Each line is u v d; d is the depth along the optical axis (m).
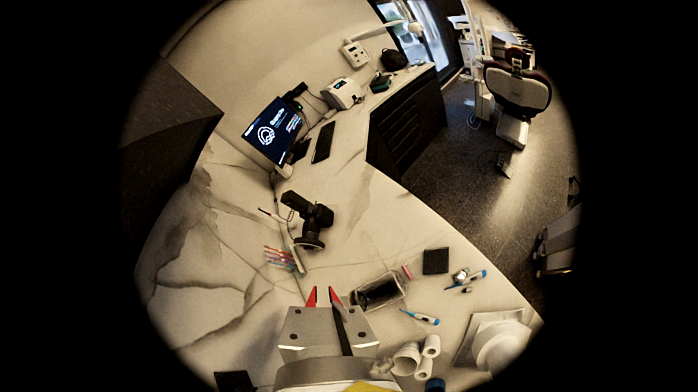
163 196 0.182
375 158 0.920
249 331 0.207
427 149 1.624
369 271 0.438
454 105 1.648
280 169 1.010
